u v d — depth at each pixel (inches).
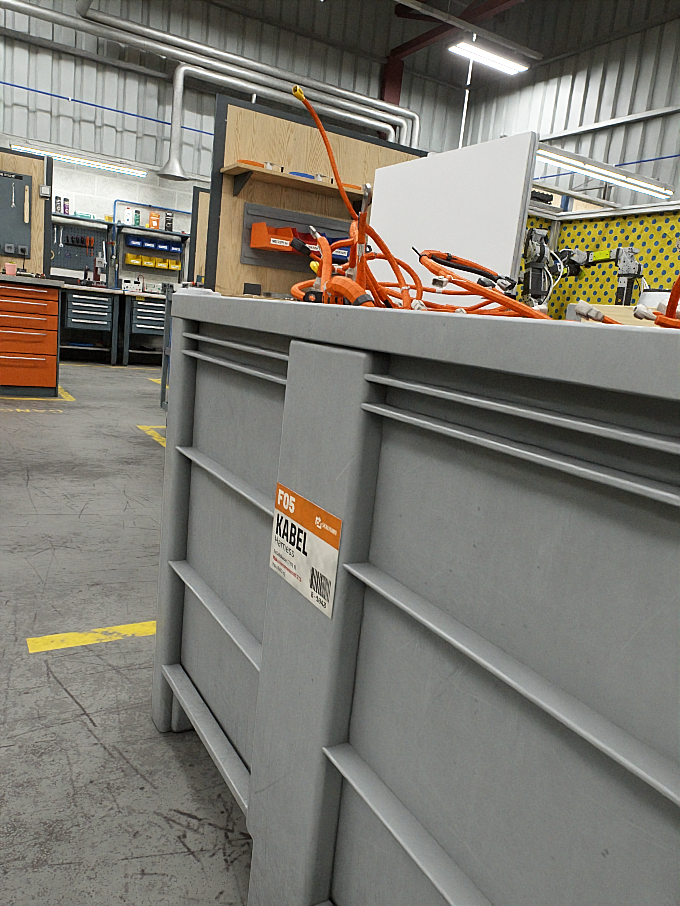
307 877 31.08
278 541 33.15
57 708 53.58
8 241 216.41
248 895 36.96
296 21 360.16
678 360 15.19
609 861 18.53
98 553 86.48
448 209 106.95
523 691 19.59
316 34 362.19
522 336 19.20
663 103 305.70
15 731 50.28
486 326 20.45
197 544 47.49
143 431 169.09
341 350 28.12
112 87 321.40
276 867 33.71
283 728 32.93
